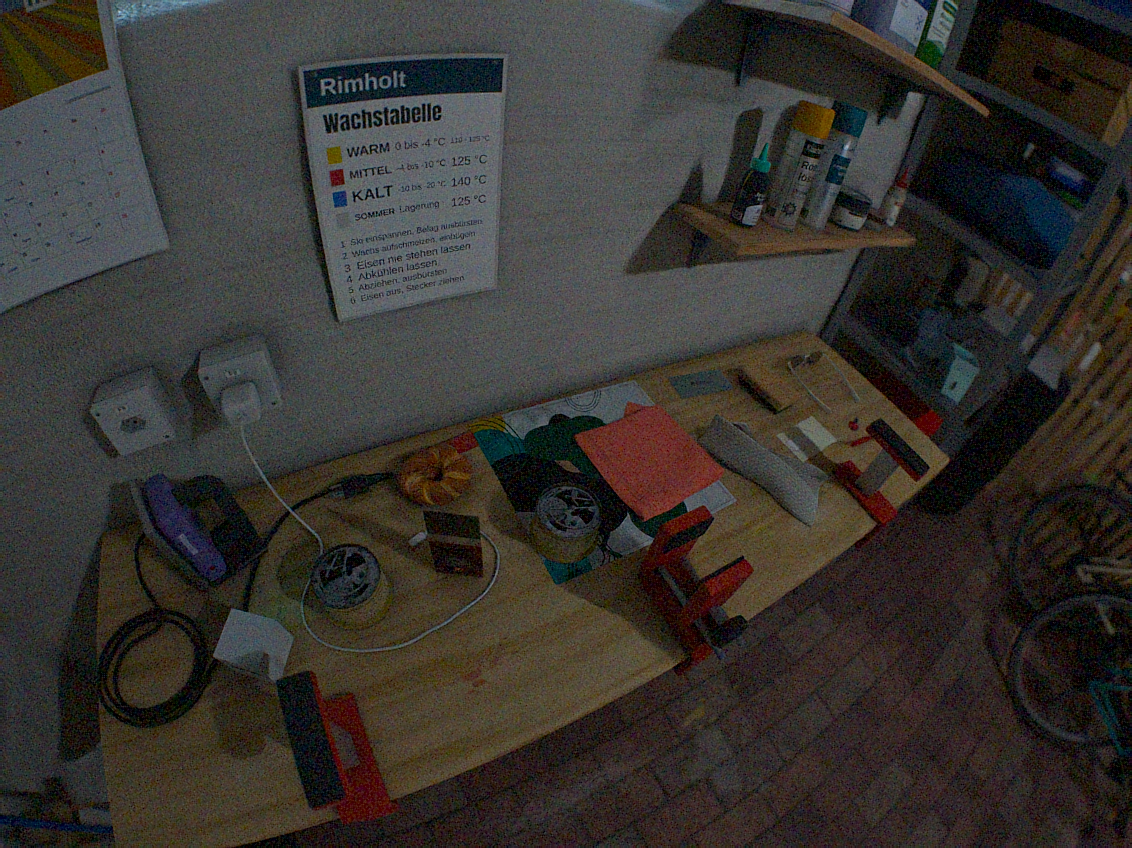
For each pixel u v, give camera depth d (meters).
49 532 0.515
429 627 0.568
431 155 0.472
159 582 0.539
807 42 0.554
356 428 0.717
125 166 0.312
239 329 0.513
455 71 0.415
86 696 0.714
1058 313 1.121
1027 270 0.703
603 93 0.514
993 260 0.746
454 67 0.411
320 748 0.345
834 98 0.654
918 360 1.080
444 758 0.463
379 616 0.561
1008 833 0.922
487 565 0.637
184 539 0.475
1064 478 1.592
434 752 0.466
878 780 1.129
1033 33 0.484
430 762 0.457
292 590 0.572
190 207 0.387
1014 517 1.881
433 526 0.534
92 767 0.617
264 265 0.477
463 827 1.023
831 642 1.470
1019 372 1.216
